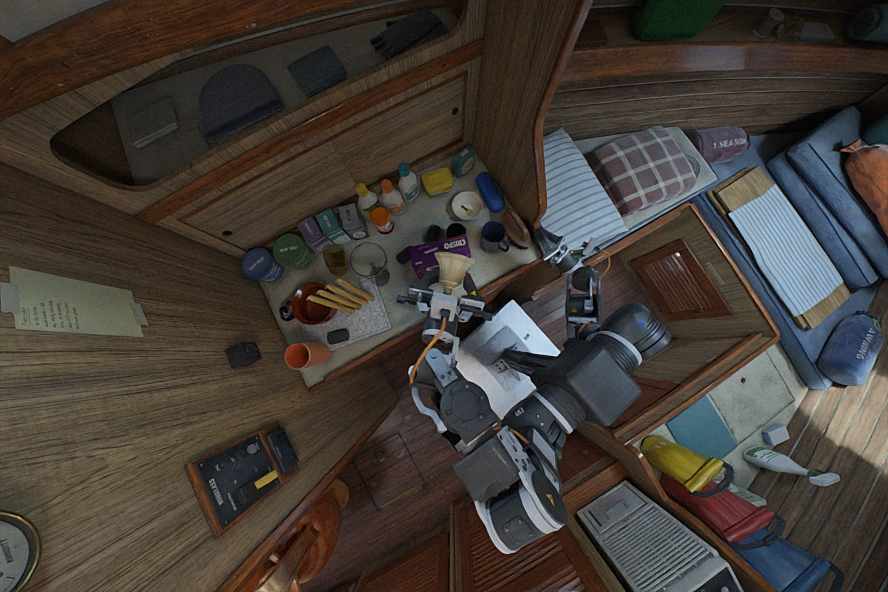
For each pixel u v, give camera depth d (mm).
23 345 278
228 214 651
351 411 991
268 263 772
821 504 823
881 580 608
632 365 457
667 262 1391
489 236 858
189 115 577
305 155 620
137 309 436
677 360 1358
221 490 403
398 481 1560
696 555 710
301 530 1105
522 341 1199
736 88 935
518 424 448
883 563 626
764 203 1045
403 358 1660
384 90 561
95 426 309
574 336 686
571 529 952
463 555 1089
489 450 279
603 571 752
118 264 441
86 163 463
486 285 841
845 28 669
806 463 932
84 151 469
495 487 282
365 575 1413
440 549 1296
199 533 356
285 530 478
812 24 649
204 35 281
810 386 1044
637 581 732
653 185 891
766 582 601
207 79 590
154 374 413
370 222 875
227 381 544
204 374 501
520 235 821
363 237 859
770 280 1022
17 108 278
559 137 921
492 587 880
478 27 539
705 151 1022
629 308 484
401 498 1545
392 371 1650
